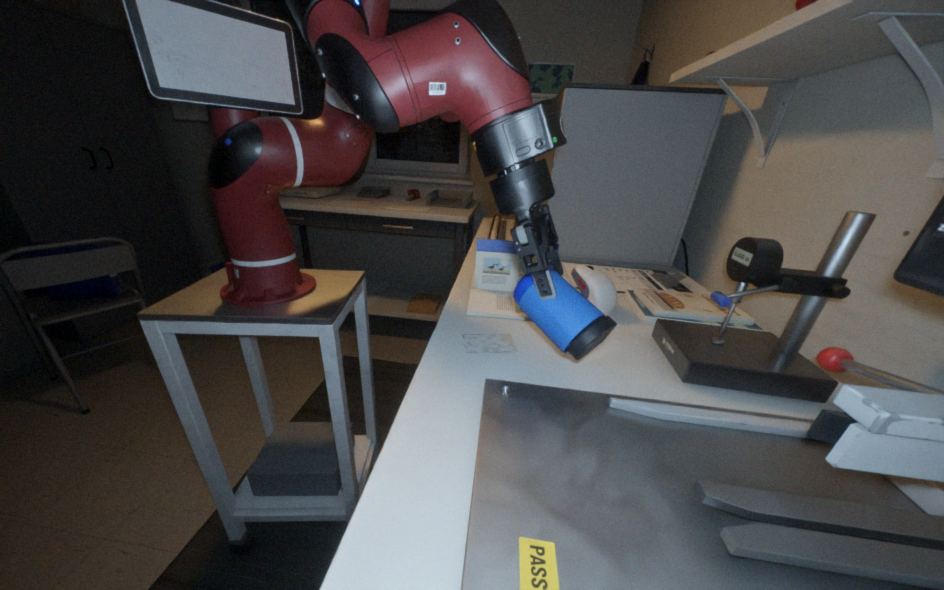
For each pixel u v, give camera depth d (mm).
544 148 366
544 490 325
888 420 215
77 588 950
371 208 1800
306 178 682
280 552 1059
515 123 361
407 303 2290
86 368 1821
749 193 858
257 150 602
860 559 258
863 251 573
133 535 1082
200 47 580
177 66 567
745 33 937
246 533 1029
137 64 2162
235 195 640
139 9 517
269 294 750
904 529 282
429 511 314
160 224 2411
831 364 320
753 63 650
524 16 1888
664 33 1478
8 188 1659
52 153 1805
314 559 1047
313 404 1664
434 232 1808
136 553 1036
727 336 575
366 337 1036
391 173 2463
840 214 619
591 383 506
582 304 417
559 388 469
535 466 349
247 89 646
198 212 2664
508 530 289
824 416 252
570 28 1883
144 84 2310
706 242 1017
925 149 502
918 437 217
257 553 1053
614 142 925
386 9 590
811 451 389
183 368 763
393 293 2433
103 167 2038
